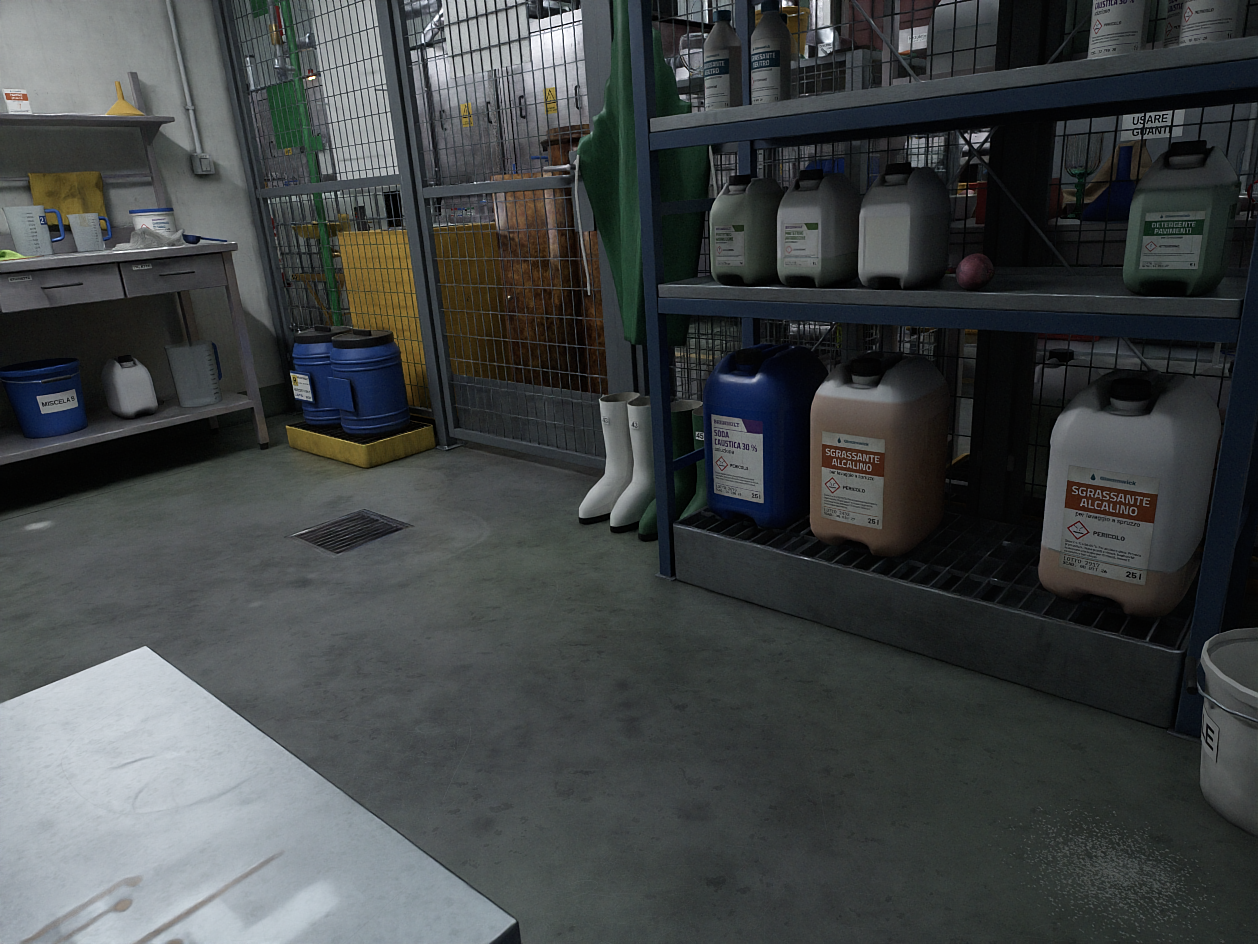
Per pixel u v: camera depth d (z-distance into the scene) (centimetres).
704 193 242.7
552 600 220.4
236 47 391.1
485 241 379.1
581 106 661.6
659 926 120.7
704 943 117.5
